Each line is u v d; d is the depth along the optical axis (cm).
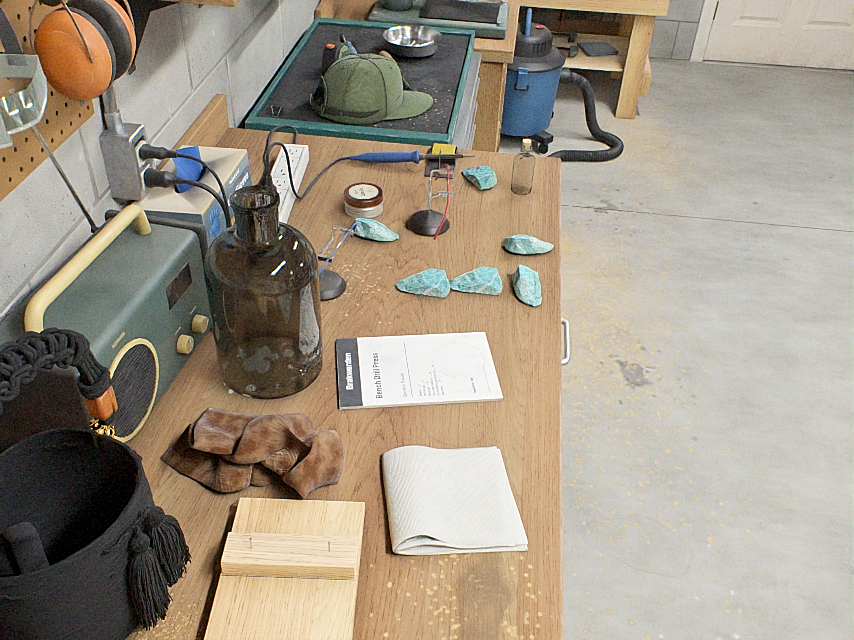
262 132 170.6
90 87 94.2
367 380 112.3
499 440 105.1
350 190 146.4
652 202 335.4
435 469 98.4
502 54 240.9
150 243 106.6
